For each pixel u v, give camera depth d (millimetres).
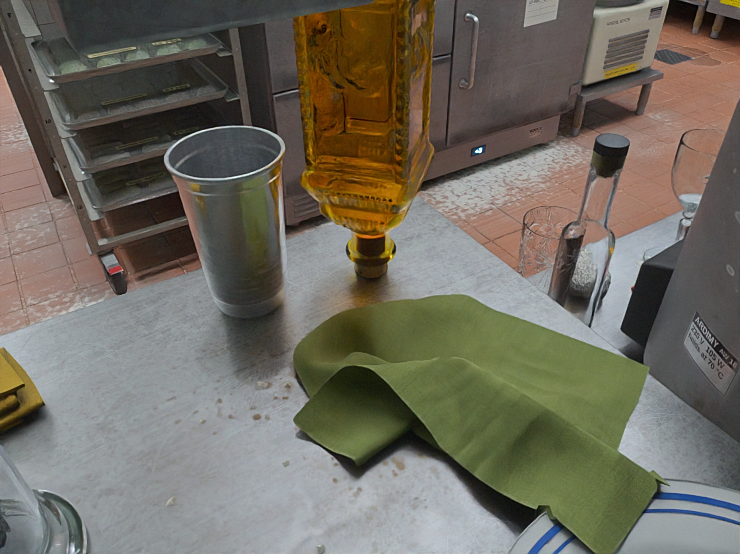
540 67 2245
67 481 357
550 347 433
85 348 442
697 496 319
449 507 339
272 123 1834
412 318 446
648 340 615
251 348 439
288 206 2059
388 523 332
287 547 323
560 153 2547
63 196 2344
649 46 2617
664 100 2961
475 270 507
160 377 419
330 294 486
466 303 462
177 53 1595
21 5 1606
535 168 2450
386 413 377
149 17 149
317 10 171
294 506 341
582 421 370
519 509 338
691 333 492
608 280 730
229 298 448
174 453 370
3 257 2035
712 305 462
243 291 442
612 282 775
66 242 2099
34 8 1991
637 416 386
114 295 1871
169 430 384
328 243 541
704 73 3228
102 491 351
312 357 408
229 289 442
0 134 2787
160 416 393
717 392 467
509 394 353
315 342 417
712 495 319
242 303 450
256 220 407
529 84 2263
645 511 315
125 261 2007
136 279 1930
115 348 442
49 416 394
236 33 1632
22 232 2151
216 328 457
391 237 547
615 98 2988
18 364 416
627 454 364
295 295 485
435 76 2019
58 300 1856
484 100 2189
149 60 1573
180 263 1995
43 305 1838
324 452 369
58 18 149
